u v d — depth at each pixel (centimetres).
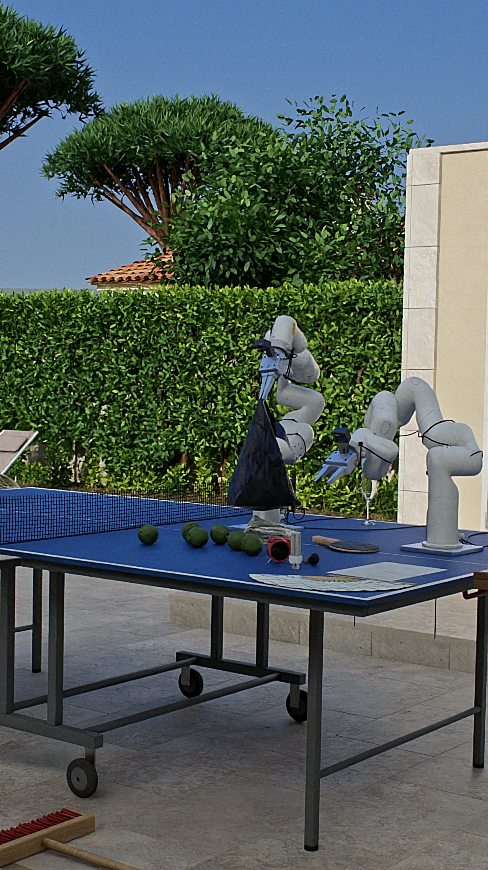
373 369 1308.6
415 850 363.6
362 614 323.5
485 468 840.6
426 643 595.7
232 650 620.5
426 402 424.9
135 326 1411.3
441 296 857.3
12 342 1537.9
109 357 1429.6
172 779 422.3
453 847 366.5
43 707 508.7
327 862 353.2
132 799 401.8
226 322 1338.9
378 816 391.0
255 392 1335.9
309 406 470.6
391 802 404.0
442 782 425.1
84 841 365.1
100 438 1443.5
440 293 857.7
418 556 398.9
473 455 409.5
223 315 1328.1
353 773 432.7
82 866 346.7
